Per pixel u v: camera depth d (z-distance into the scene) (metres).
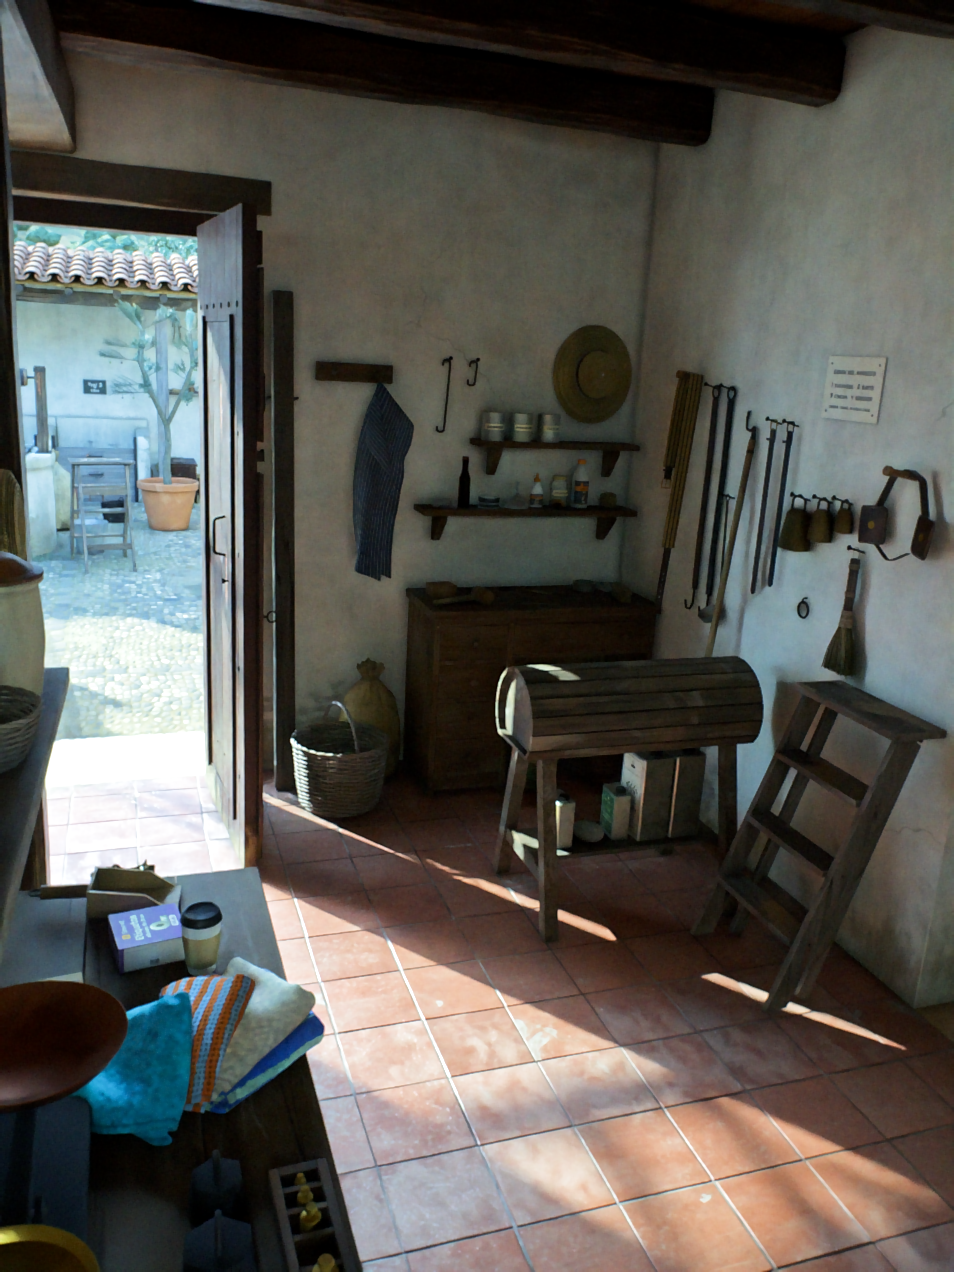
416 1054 2.794
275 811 4.191
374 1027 2.897
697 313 4.170
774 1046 2.913
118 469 11.512
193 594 7.650
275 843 3.923
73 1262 0.959
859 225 3.247
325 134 3.986
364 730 4.401
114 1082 1.358
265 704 4.510
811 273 3.478
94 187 3.777
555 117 3.826
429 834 4.069
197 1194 1.182
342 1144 2.463
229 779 3.863
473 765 4.435
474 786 4.464
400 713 4.730
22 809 1.140
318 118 3.963
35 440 11.139
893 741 2.908
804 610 3.570
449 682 4.295
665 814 3.610
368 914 3.469
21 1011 1.284
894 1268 2.212
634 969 3.243
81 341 12.116
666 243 4.385
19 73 2.598
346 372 4.225
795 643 3.623
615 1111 2.624
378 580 4.413
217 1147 1.309
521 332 4.442
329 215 4.069
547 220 4.351
